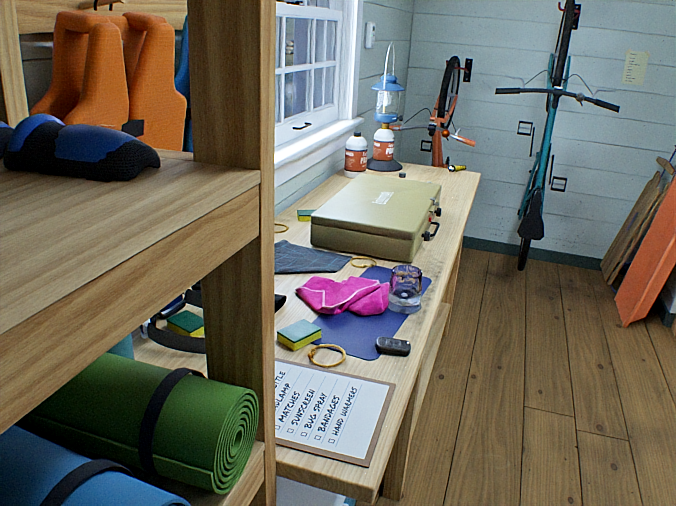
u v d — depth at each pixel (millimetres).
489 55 3483
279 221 1803
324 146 2231
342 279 1422
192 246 482
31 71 821
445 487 1898
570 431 2195
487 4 3365
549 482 1930
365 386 1000
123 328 405
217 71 559
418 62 3649
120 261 385
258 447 739
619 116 3360
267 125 583
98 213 439
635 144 3390
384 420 920
